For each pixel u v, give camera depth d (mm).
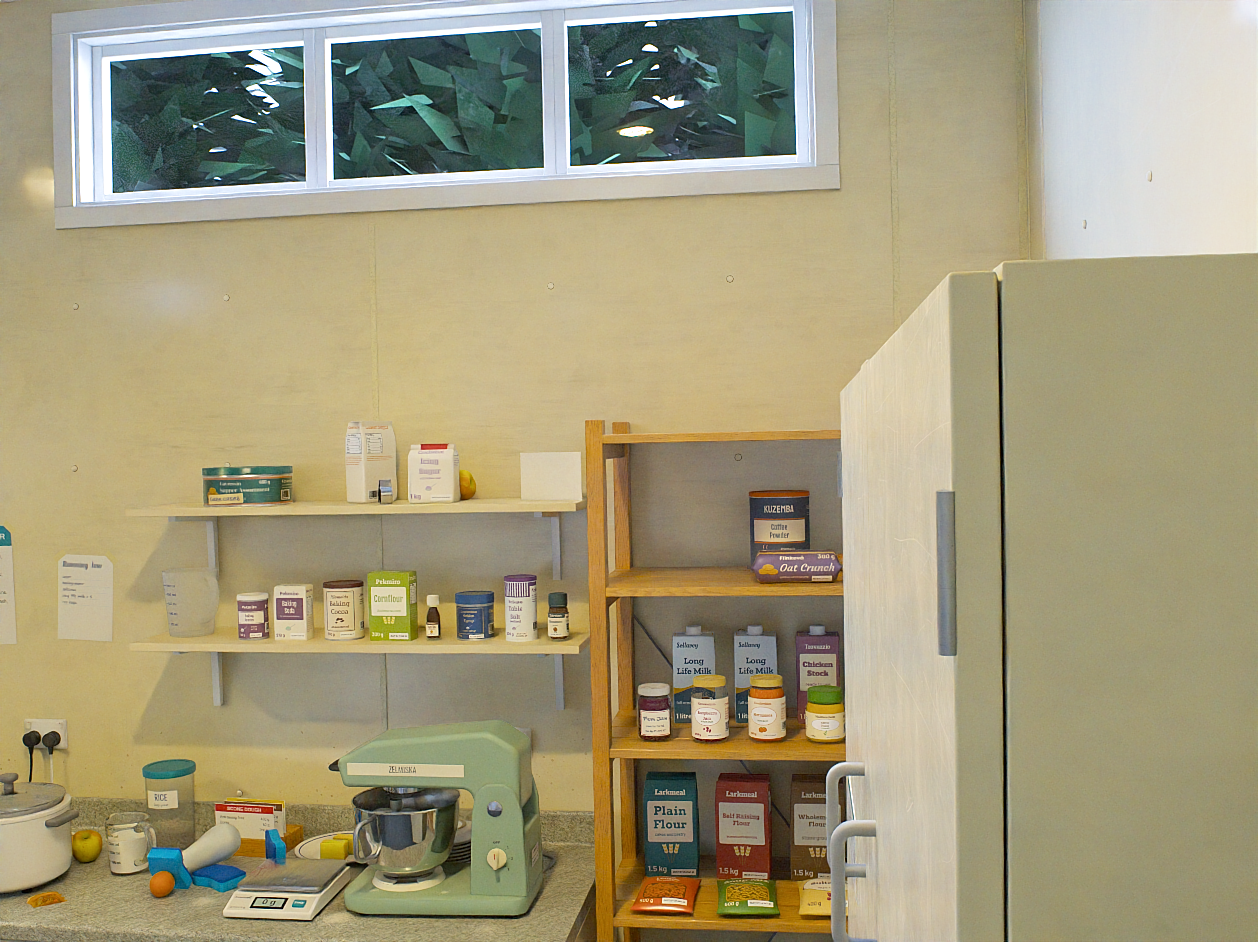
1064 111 2260
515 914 2354
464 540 2839
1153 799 434
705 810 2778
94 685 2977
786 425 2731
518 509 2566
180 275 2918
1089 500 435
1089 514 435
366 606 2876
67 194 2937
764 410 2736
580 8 2826
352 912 2408
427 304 2836
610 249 2774
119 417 2950
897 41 2675
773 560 2388
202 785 2945
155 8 2893
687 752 2379
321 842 2702
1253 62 1314
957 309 441
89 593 2971
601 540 2388
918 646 580
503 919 2361
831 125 2684
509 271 2807
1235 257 426
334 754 2896
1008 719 441
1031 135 2582
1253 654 428
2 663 3011
